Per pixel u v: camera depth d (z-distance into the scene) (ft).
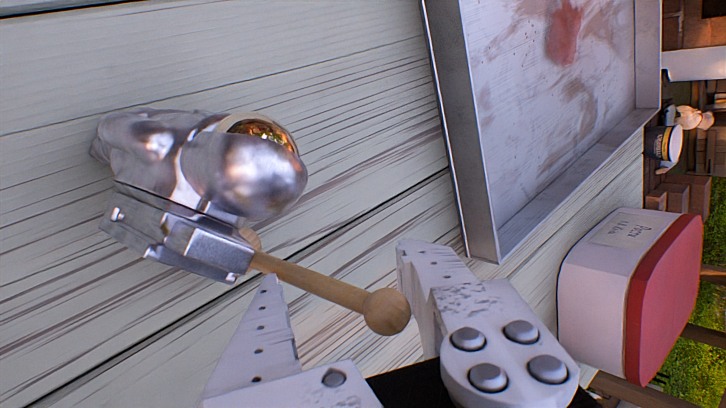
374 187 0.842
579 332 1.427
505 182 1.126
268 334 0.353
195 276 0.631
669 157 8.050
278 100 0.683
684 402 4.983
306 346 0.782
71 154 0.514
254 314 0.386
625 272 1.315
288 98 0.694
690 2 5.734
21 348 0.506
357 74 0.779
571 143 1.348
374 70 0.804
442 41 0.855
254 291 0.698
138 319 0.587
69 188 0.517
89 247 0.538
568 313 1.433
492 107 1.044
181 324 0.630
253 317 0.381
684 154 12.119
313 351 0.795
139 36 0.545
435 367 0.285
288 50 0.683
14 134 0.477
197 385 0.655
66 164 0.512
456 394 0.243
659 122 8.955
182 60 0.582
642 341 1.292
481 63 0.993
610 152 1.376
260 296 0.417
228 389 0.294
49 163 0.501
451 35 0.836
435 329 0.329
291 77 0.693
